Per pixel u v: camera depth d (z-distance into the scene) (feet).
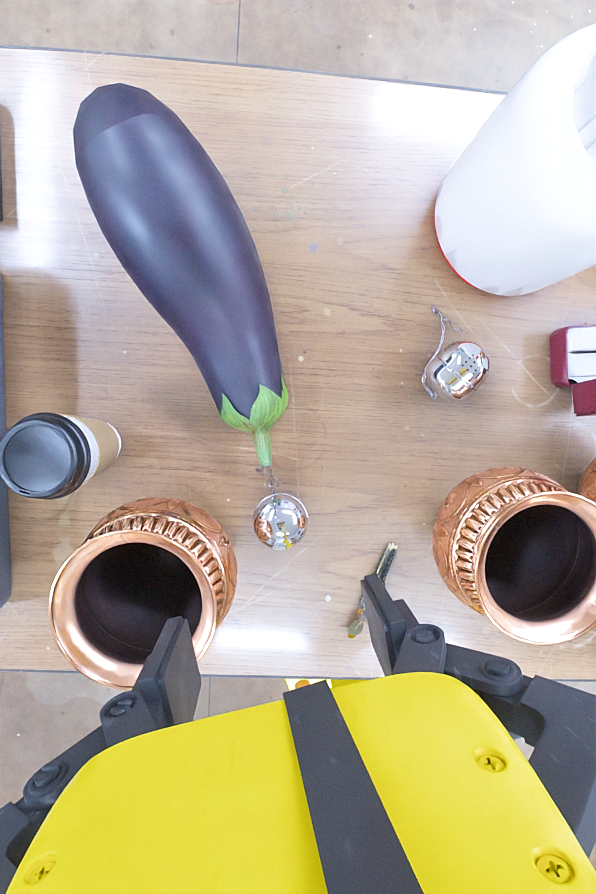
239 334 1.081
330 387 1.360
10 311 1.287
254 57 3.530
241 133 1.283
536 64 0.844
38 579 1.357
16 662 1.374
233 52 3.518
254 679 3.966
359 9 3.544
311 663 1.430
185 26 3.480
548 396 1.403
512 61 3.648
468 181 1.050
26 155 1.254
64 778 0.348
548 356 1.392
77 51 1.239
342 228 1.323
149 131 0.899
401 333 1.359
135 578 1.294
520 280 1.157
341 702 0.318
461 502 1.122
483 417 1.396
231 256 1.012
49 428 0.982
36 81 1.238
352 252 1.330
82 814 0.262
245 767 0.269
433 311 1.351
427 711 0.293
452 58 3.619
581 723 0.315
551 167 0.823
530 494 1.049
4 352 1.296
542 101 0.808
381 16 3.559
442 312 1.361
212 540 1.073
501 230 1.010
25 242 1.274
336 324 1.346
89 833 0.247
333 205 1.316
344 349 1.353
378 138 1.307
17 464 0.986
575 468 1.428
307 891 0.190
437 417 1.387
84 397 1.320
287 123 1.288
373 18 3.557
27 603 1.361
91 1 3.421
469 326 1.369
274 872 0.200
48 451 0.991
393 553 1.391
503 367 1.386
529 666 1.476
